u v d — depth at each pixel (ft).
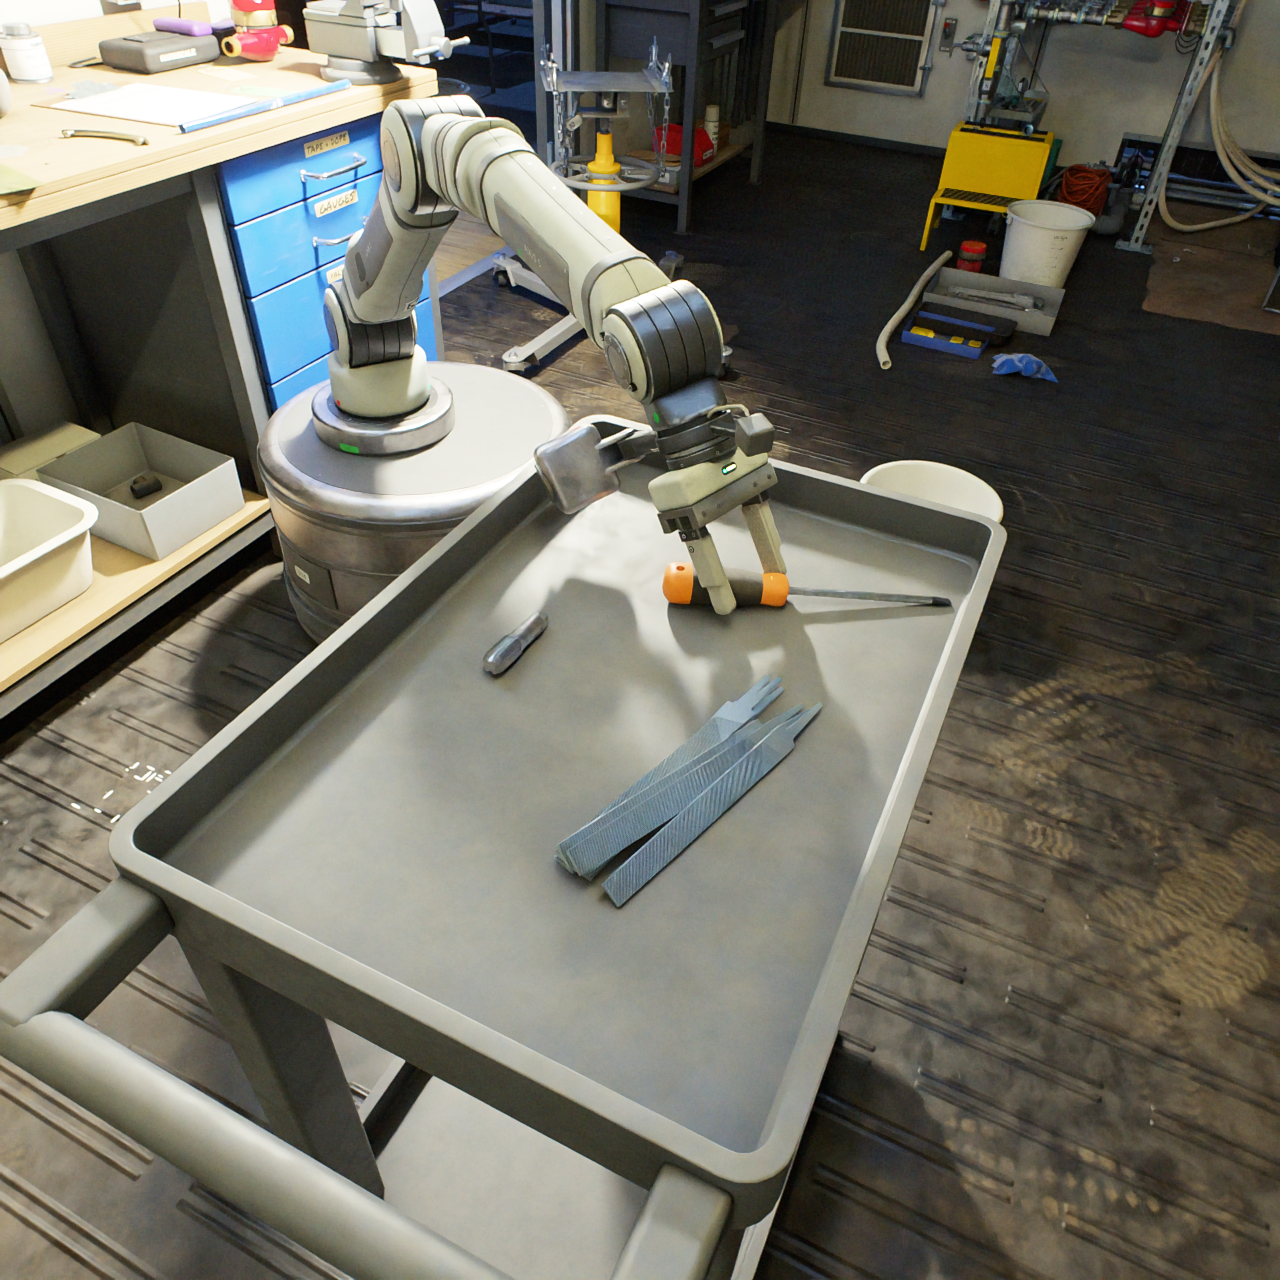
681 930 2.057
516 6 24.147
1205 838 5.623
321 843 2.191
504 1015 1.897
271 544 7.463
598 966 1.985
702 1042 1.871
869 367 10.292
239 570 7.199
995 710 6.370
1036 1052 4.600
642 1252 1.499
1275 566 7.759
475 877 2.138
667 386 2.612
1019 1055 4.585
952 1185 4.136
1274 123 14.666
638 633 2.792
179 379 6.871
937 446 9.042
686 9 11.660
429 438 5.791
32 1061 1.712
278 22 21.115
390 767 2.371
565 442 2.916
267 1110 2.799
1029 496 8.428
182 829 2.163
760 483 2.809
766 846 2.233
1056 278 11.821
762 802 2.332
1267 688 6.639
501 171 3.107
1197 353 10.902
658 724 2.517
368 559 5.554
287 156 6.036
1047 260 11.631
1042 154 12.432
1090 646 6.908
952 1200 4.091
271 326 6.353
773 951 2.027
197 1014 4.583
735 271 12.299
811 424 9.275
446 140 3.377
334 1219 1.522
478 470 5.636
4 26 5.916
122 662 6.398
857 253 12.985
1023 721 6.301
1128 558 7.765
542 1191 3.513
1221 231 14.287
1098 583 7.491
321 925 2.033
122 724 5.977
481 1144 3.628
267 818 2.239
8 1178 4.016
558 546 3.104
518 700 2.565
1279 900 5.313
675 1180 1.580
